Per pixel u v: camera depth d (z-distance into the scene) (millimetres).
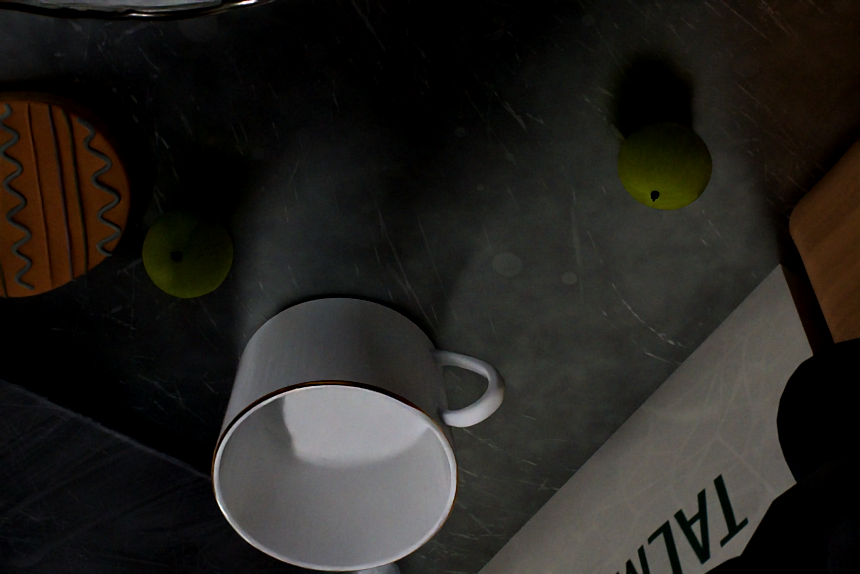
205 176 537
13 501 619
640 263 557
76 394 590
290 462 594
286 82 517
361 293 564
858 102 521
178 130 527
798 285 552
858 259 492
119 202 534
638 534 542
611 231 550
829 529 60
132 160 534
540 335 575
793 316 532
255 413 589
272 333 555
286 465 592
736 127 526
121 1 392
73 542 631
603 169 535
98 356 580
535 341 576
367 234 550
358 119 525
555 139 529
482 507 622
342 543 569
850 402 108
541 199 542
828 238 512
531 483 615
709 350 568
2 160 525
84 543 632
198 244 524
